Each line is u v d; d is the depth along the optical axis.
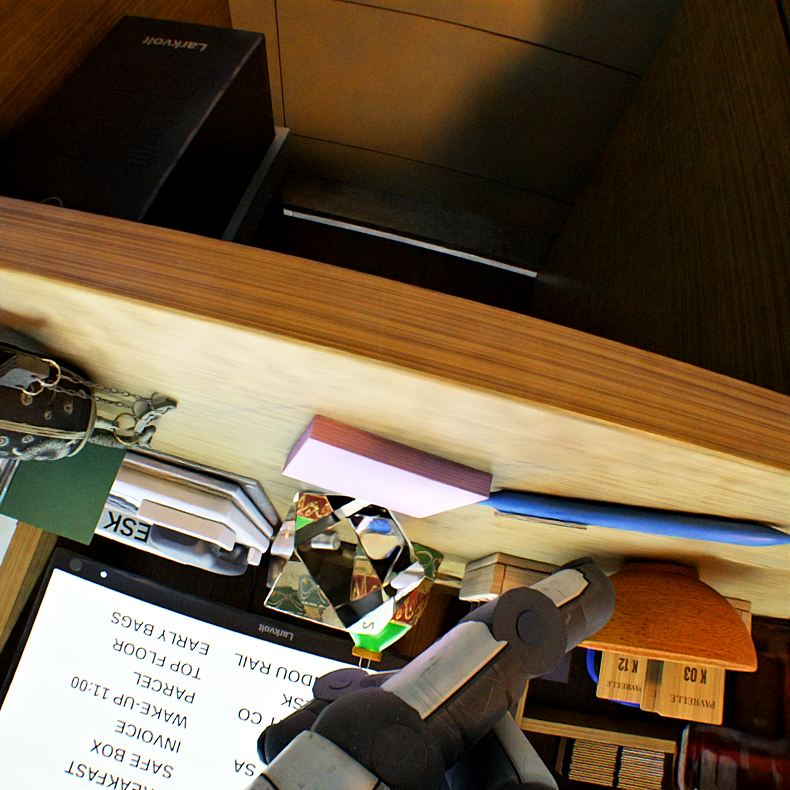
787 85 0.321
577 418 0.151
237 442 0.272
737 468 0.154
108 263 0.157
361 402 0.180
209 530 0.352
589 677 0.804
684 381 0.158
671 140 0.514
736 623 0.254
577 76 0.768
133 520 0.495
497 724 0.127
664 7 0.633
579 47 0.723
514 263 1.084
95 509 0.320
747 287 0.334
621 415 0.151
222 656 0.512
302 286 0.159
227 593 0.814
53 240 0.159
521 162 0.962
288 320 0.154
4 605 0.577
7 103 0.436
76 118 0.451
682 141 0.485
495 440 0.181
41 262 0.155
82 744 0.462
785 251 0.297
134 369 0.209
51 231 0.161
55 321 0.183
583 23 0.687
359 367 0.156
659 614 0.254
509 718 0.132
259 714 0.493
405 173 1.063
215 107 0.473
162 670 0.500
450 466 0.211
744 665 0.240
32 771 0.447
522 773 0.107
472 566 0.440
